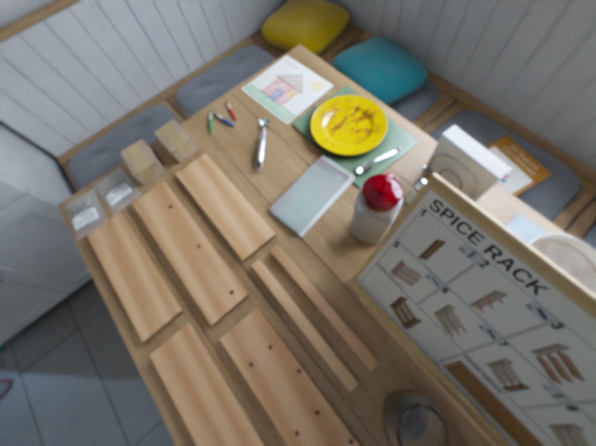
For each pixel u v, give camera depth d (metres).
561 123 0.989
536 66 0.939
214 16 1.298
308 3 1.361
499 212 0.665
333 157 0.764
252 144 0.816
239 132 0.838
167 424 0.558
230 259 0.682
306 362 0.578
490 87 1.102
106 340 1.367
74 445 1.205
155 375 0.596
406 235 0.455
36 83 1.049
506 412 0.459
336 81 0.883
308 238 0.685
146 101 1.359
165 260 0.698
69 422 1.242
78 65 1.094
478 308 0.413
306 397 0.540
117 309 0.660
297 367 0.562
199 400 0.555
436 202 0.390
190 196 0.765
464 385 0.505
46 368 1.342
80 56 1.079
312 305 0.622
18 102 1.053
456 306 0.442
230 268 0.673
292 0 1.415
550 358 0.364
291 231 0.696
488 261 0.370
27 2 0.917
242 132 0.837
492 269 0.371
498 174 0.565
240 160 0.797
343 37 1.406
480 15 0.971
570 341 0.336
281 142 0.809
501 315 0.390
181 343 0.601
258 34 1.479
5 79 0.987
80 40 1.047
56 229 1.096
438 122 1.147
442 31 1.109
